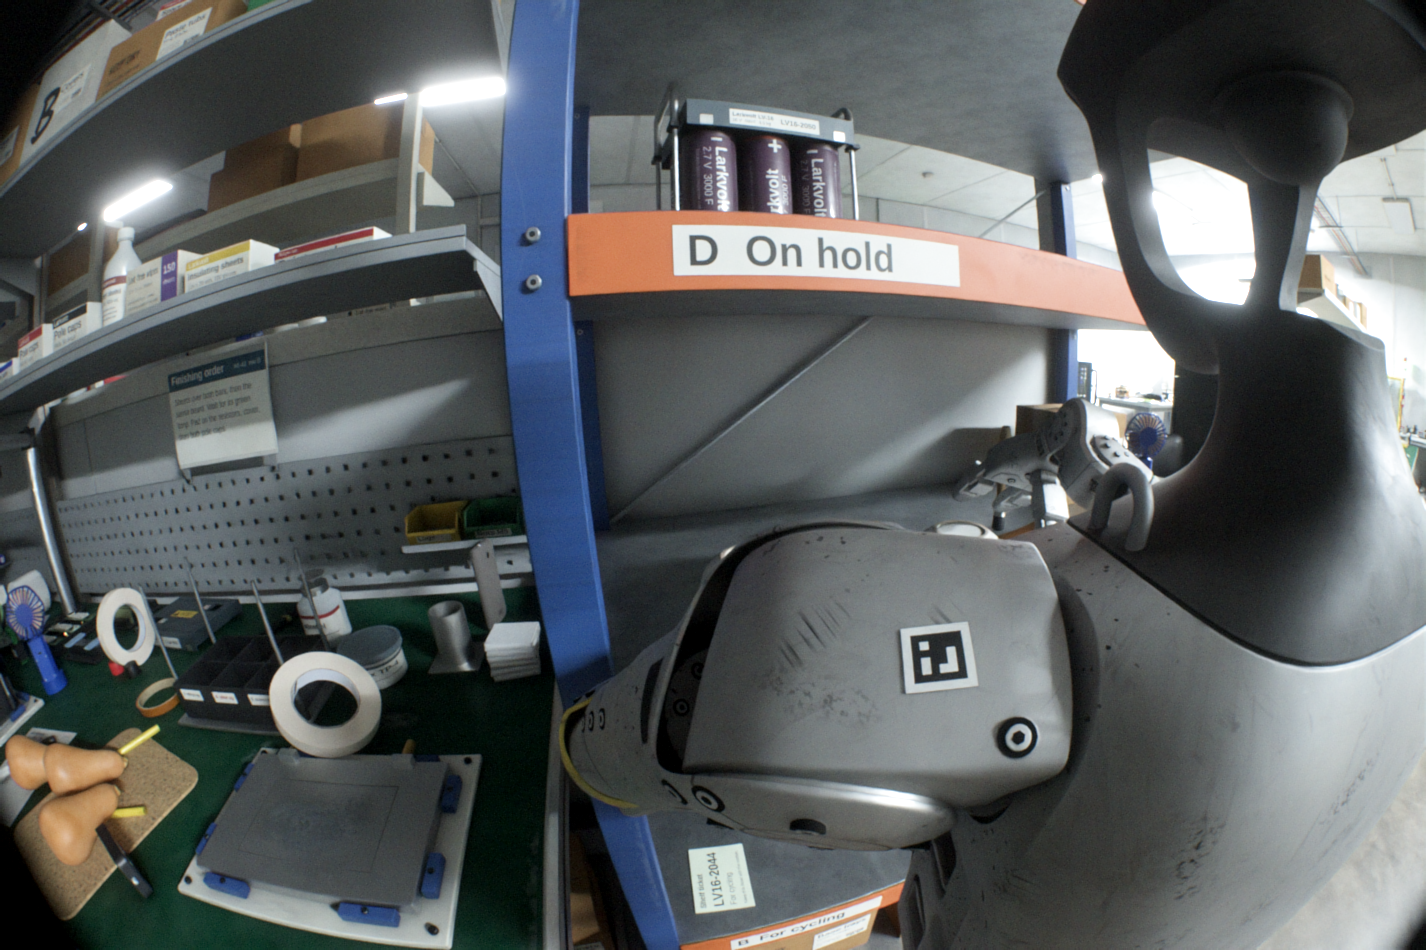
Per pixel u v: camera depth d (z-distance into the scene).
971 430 1.017
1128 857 0.057
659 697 0.128
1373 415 0.055
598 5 0.394
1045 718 0.076
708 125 0.445
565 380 0.274
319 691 0.446
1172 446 1.994
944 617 0.096
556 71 0.227
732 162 0.476
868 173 4.358
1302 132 0.054
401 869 0.242
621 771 0.158
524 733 0.443
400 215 0.705
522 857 0.296
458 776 0.352
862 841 0.086
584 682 0.318
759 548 0.134
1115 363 6.766
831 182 0.508
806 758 0.084
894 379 0.942
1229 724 0.054
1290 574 0.059
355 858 0.238
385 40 0.397
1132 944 0.056
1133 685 0.069
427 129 0.813
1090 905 0.060
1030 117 0.634
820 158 0.498
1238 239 4.021
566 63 0.227
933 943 0.127
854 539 0.119
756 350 0.861
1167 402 4.068
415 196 0.723
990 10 0.378
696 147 0.460
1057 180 0.902
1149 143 0.108
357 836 0.259
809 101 0.676
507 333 0.259
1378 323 2.618
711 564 0.491
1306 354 0.068
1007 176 4.016
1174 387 2.057
